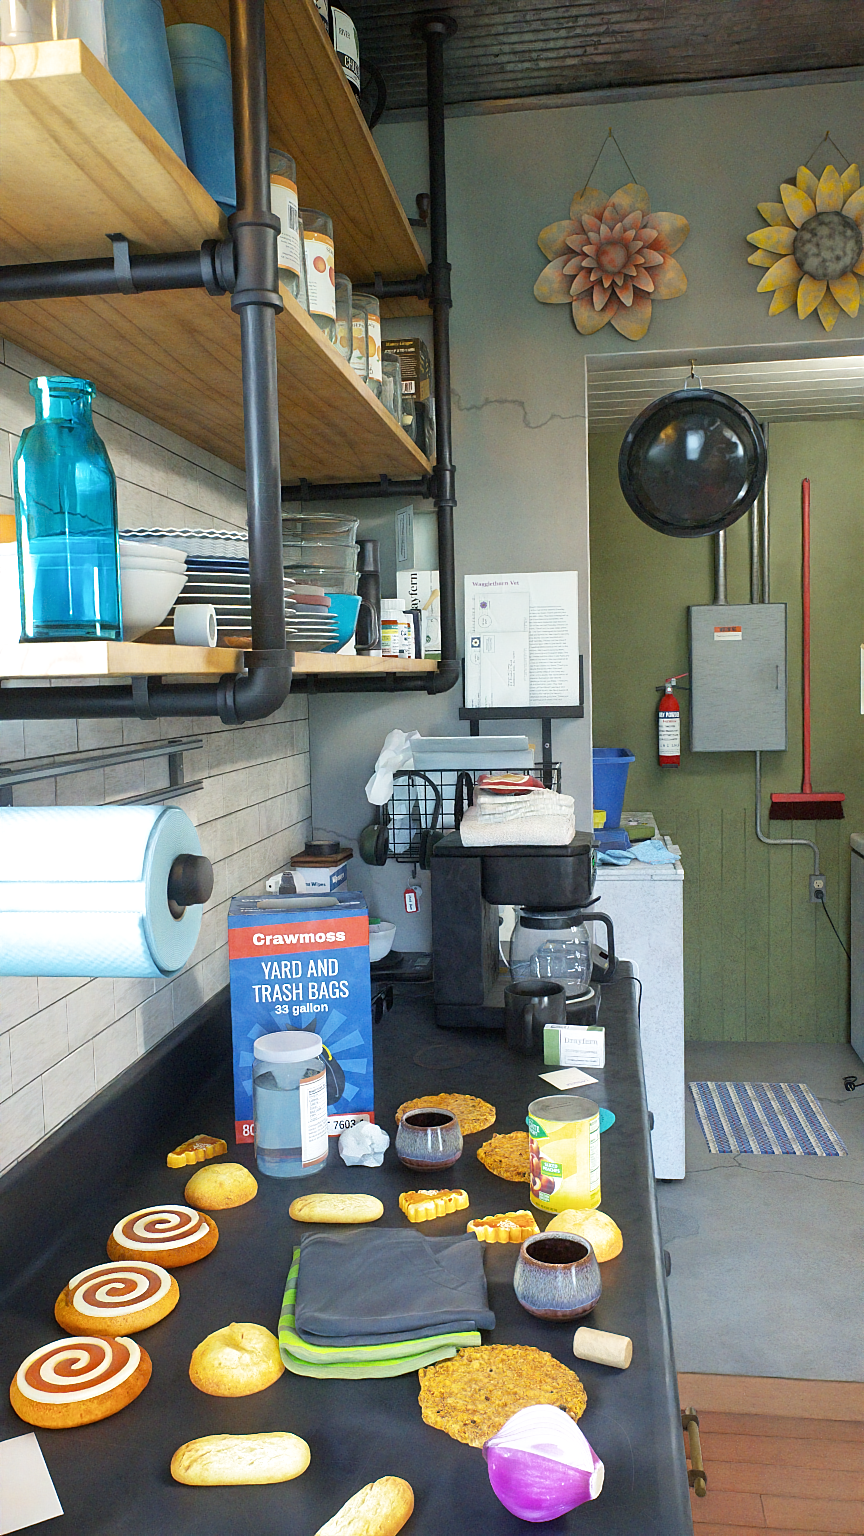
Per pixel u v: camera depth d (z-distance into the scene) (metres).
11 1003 1.168
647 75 2.144
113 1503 0.824
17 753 1.187
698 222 2.194
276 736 2.136
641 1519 0.796
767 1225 3.144
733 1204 3.271
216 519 1.814
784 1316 2.702
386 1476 0.845
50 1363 0.957
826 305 2.161
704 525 2.355
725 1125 3.819
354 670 1.362
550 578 2.277
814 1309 2.729
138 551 0.793
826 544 4.497
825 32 2.009
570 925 1.901
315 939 1.448
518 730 2.313
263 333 0.903
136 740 1.492
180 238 0.909
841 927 4.599
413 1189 1.314
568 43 2.030
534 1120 1.255
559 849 1.840
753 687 4.482
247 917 1.436
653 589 4.599
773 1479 2.162
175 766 1.597
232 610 1.069
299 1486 0.837
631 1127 1.473
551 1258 1.095
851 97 2.141
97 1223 1.250
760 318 2.192
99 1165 1.310
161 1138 1.475
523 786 1.859
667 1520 0.793
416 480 2.014
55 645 0.685
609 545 4.610
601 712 4.664
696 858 4.657
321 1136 1.361
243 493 1.957
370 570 1.709
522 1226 1.191
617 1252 1.155
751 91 2.163
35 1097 1.215
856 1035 4.378
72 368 1.277
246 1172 1.313
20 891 0.750
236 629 1.062
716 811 4.632
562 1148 1.238
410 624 1.929
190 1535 0.791
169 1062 1.524
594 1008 1.880
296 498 2.044
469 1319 1.006
